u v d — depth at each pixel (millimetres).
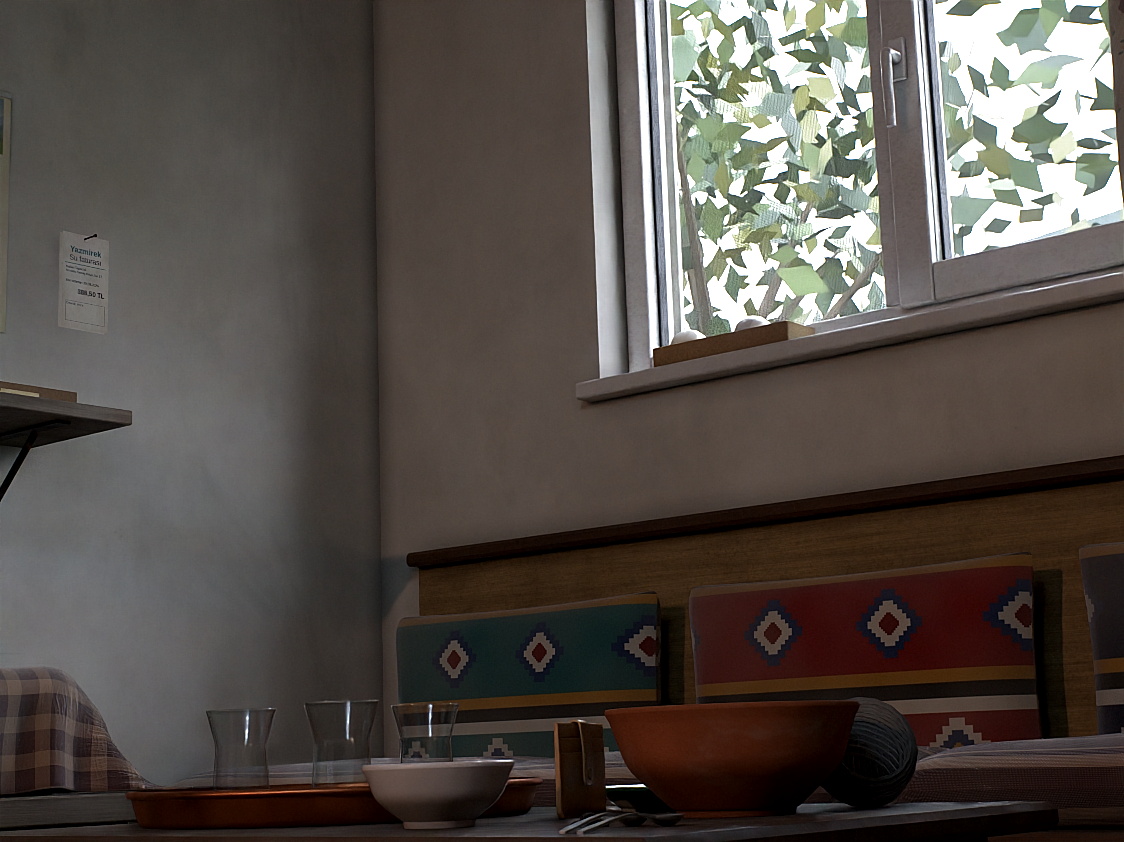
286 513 3292
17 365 2906
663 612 2983
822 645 2598
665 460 3042
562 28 3313
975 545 2632
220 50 3332
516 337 3296
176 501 3107
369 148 3593
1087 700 2494
